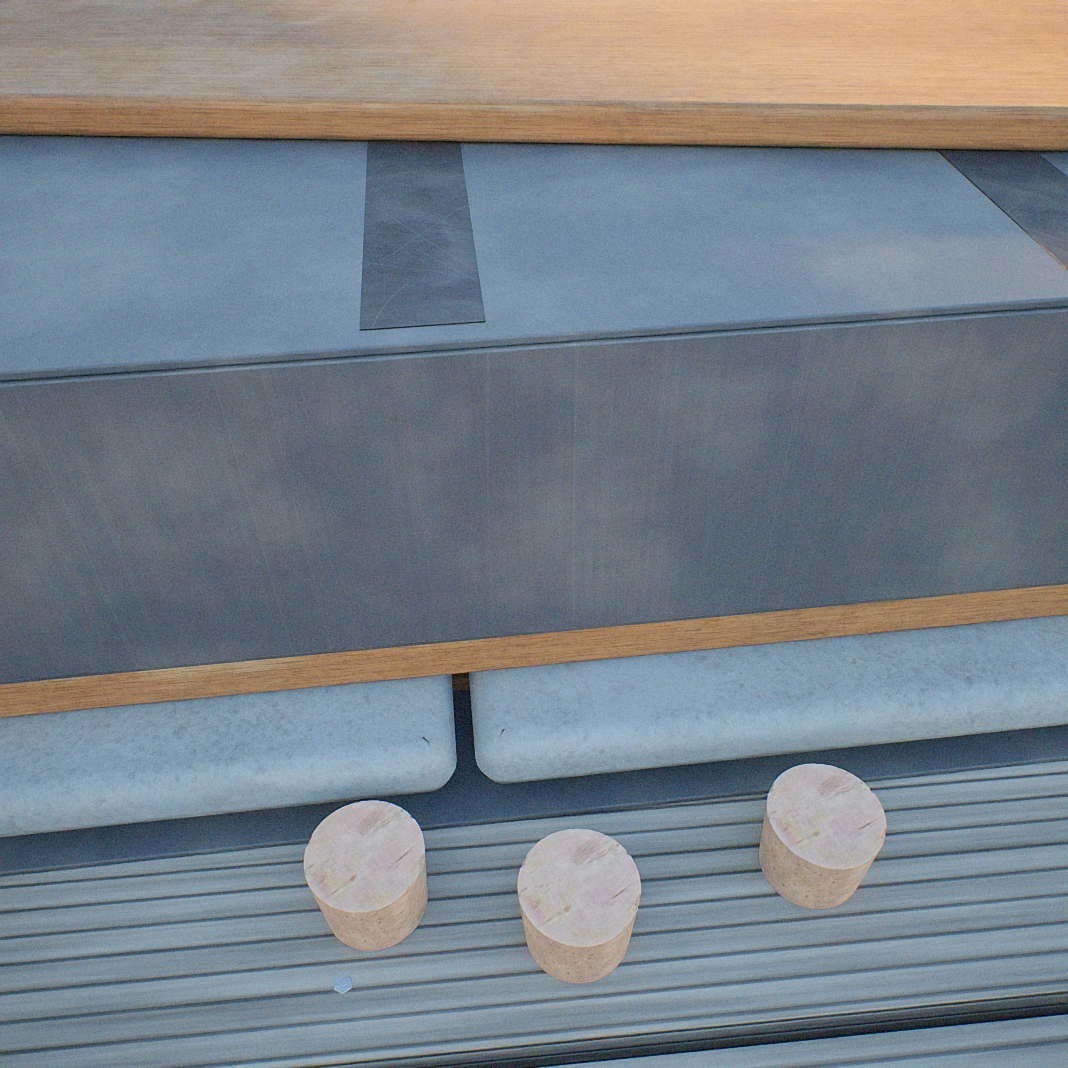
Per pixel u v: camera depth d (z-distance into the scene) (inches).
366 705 16.07
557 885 13.97
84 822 15.23
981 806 16.53
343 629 14.85
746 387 12.63
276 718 15.89
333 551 13.74
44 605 13.79
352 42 18.33
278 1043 13.83
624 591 15.00
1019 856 15.84
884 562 15.24
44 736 15.67
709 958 14.66
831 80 16.46
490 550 14.08
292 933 15.01
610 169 15.52
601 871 14.12
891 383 12.86
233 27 19.15
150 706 16.10
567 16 19.48
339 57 17.67
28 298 12.60
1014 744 17.28
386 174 15.43
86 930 15.08
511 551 14.14
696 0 20.26
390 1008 14.17
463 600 14.72
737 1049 13.75
